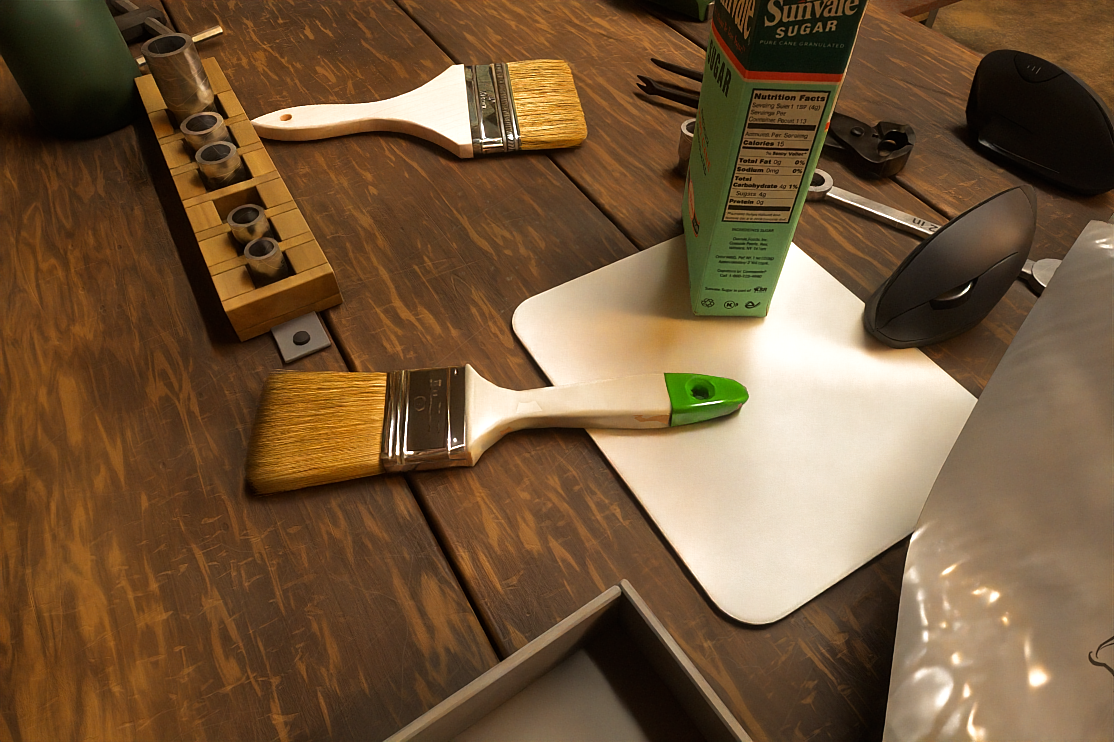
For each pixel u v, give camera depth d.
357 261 0.409
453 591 0.288
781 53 0.263
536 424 0.329
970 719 0.210
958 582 0.240
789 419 0.333
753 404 0.339
